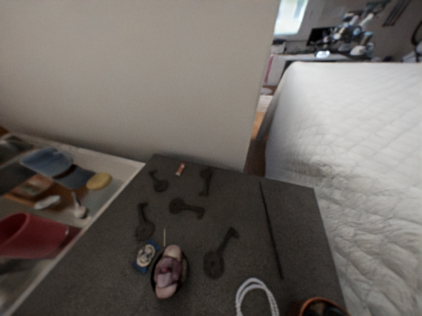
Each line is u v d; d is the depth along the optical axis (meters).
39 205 0.381
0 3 0.301
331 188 0.351
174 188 0.390
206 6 0.214
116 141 0.626
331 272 0.240
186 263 0.225
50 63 0.389
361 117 0.447
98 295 0.236
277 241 0.280
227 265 0.256
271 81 3.566
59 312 0.224
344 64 0.990
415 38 2.608
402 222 0.192
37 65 0.409
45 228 0.290
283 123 0.979
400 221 0.195
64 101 0.507
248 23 0.215
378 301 0.201
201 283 0.240
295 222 0.304
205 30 0.237
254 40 0.229
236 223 0.310
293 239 0.281
